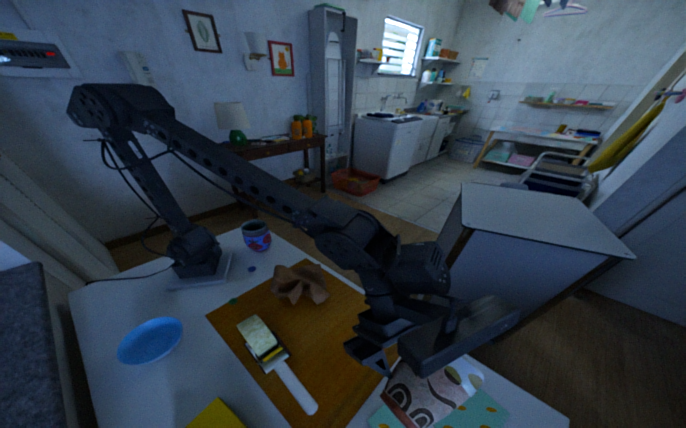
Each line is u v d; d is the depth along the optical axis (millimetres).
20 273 599
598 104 2757
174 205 507
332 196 2583
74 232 1143
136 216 1715
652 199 1116
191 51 1449
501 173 3420
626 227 1226
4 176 843
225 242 815
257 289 637
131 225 1723
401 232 2002
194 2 1346
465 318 214
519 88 3209
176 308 579
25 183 1022
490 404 416
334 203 301
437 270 249
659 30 2329
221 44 1535
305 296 621
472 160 3767
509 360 1095
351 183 2529
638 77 2550
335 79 2209
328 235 268
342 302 608
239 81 1725
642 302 1332
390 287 294
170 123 319
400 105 3330
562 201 923
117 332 521
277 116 2087
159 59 1368
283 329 538
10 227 670
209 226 1999
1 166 887
